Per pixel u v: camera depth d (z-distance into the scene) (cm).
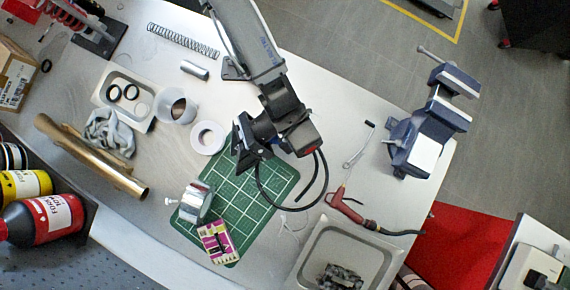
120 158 78.4
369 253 76.3
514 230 83.3
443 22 175.1
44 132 72.4
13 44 76.1
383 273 74.1
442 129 65.3
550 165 168.1
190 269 71.5
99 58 80.6
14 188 39.0
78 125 79.1
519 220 83.0
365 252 76.3
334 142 78.9
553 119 170.7
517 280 72.4
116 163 78.3
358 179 78.2
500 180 167.4
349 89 79.9
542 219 165.2
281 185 77.7
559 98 172.0
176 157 78.5
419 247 144.9
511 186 167.1
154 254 68.8
